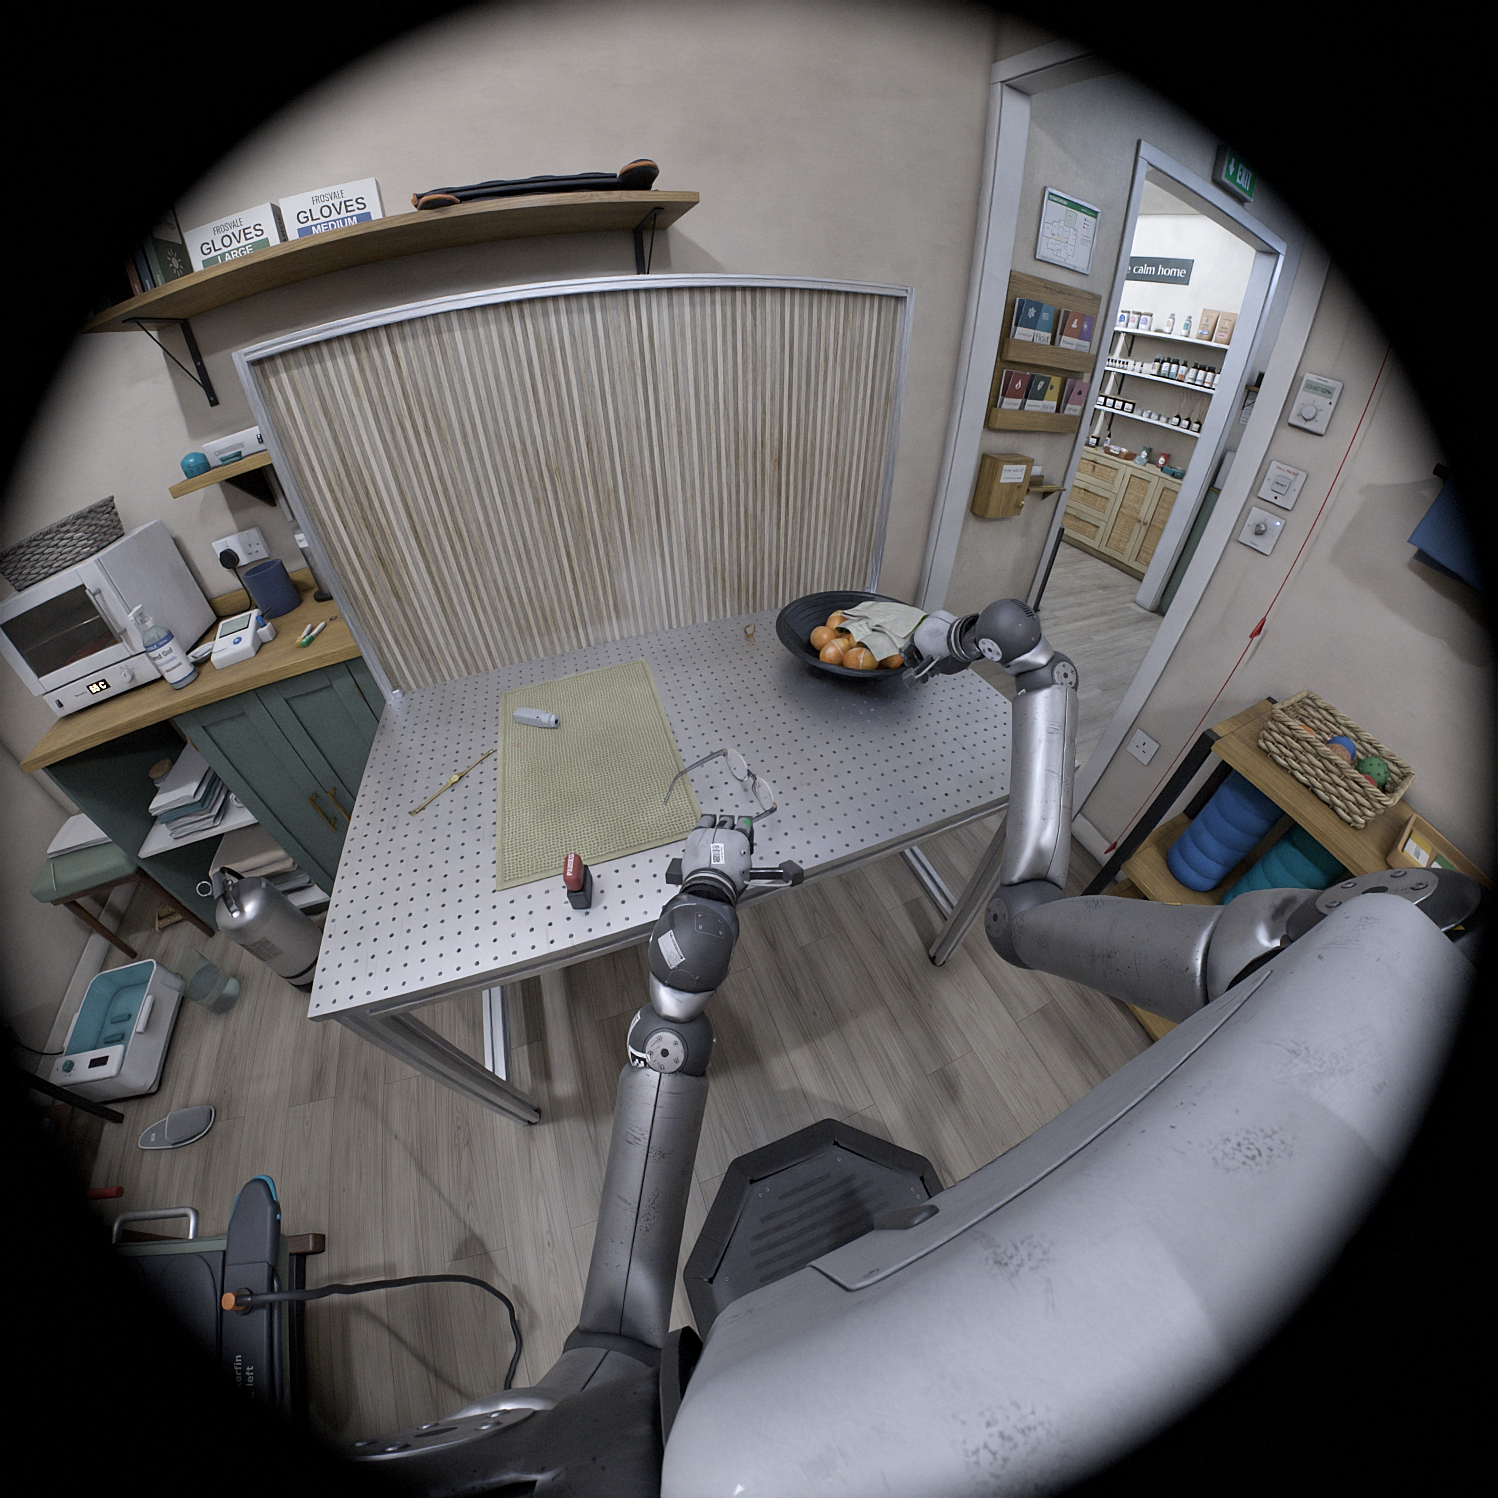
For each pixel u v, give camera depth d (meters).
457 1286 0.805
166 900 1.228
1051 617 2.860
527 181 0.753
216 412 0.904
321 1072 1.114
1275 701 0.913
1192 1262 0.064
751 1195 0.781
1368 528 0.646
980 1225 0.099
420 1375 0.668
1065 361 1.585
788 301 0.790
